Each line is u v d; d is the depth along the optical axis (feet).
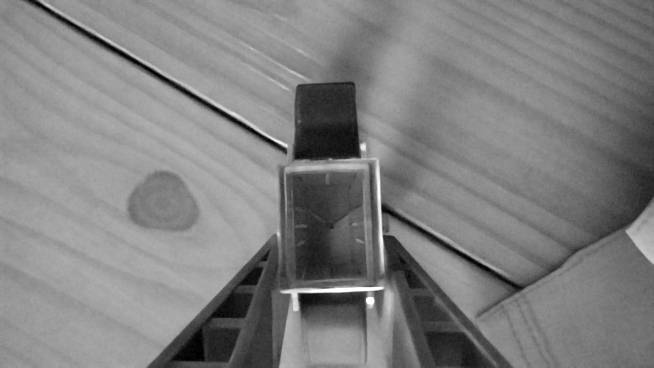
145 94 0.579
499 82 0.568
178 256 0.566
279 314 0.369
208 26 0.582
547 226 0.556
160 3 0.586
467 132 0.565
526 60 0.568
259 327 0.292
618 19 0.568
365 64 0.574
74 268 0.569
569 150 0.560
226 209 0.568
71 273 0.569
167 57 0.581
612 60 0.565
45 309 0.567
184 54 0.581
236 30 0.581
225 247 0.565
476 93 0.568
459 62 0.571
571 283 0.545
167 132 0.576
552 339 0.541
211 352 0.293
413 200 0.562
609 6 0.569
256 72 0.577
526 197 0.559
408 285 0.380
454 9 0.575
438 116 0.567
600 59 0.566
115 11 0.587
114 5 0.587
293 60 0.577
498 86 0.567
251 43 0.579
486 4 0.574
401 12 0.576
